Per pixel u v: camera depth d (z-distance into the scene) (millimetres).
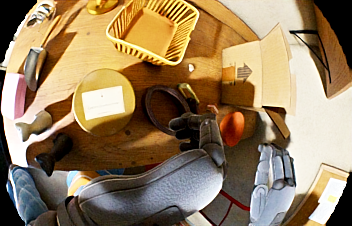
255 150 568
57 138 140
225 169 79
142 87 240
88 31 149
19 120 77
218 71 338
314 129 238
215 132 86
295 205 237
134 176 60
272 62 174
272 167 110
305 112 288
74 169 184
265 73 208
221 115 375
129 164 253
